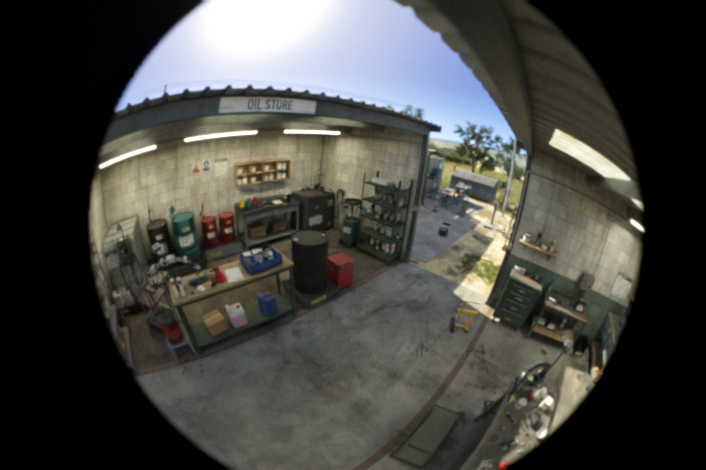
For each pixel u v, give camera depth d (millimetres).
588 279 2231
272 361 2399
